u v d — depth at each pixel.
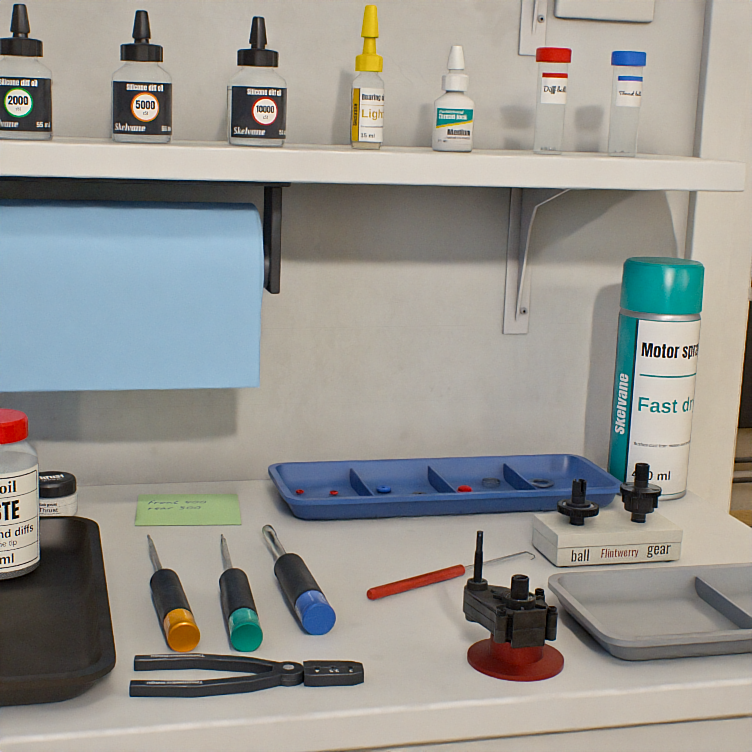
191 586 0.822
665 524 0.904
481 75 1.055
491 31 1.049
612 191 1.103
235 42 1.003
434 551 0.904
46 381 0.893
